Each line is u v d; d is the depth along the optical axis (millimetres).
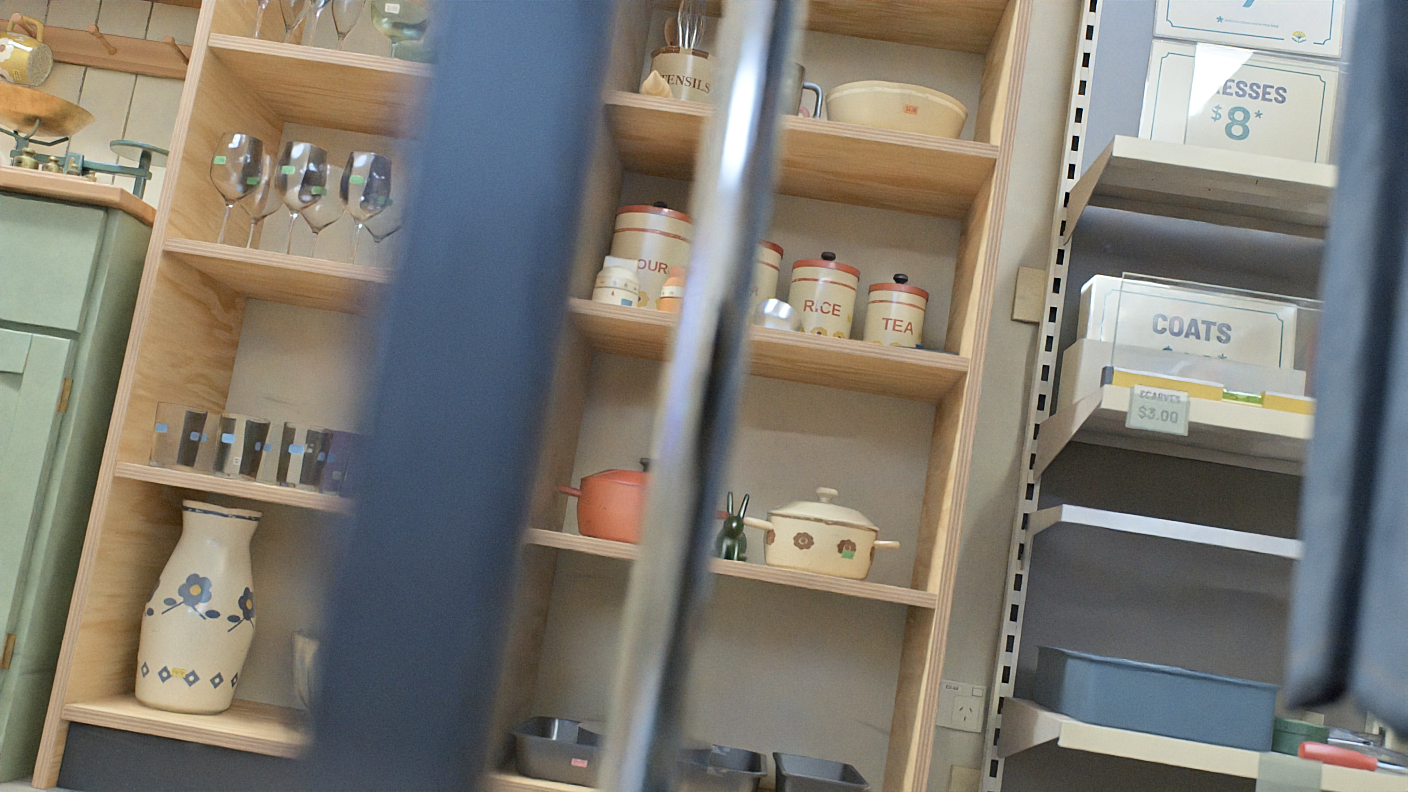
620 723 535
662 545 541
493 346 167
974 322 2013
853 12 2338
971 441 1982
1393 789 1794
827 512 2036
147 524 2156
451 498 164
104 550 2028
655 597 538
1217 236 2363
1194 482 2308
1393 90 724
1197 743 1810
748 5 571
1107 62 2412
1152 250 2364
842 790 1972
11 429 1980
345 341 2396
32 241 2023
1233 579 2284
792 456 2342
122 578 2099
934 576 2022
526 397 166
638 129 2174
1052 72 2438
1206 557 2291
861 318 2370
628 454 2352
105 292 2038
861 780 2024
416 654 162
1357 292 704
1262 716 1839
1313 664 685
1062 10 2453
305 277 2107
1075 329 2350
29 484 1968
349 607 163
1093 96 2404
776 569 1970
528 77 171
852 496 2330
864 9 2319
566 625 2317
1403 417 629
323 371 2390
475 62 172
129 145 2241
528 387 166
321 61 2097
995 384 2367
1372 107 725
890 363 2031
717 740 2283
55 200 2051
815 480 2335
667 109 2068
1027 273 2372
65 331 2023
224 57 2150
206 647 2066
